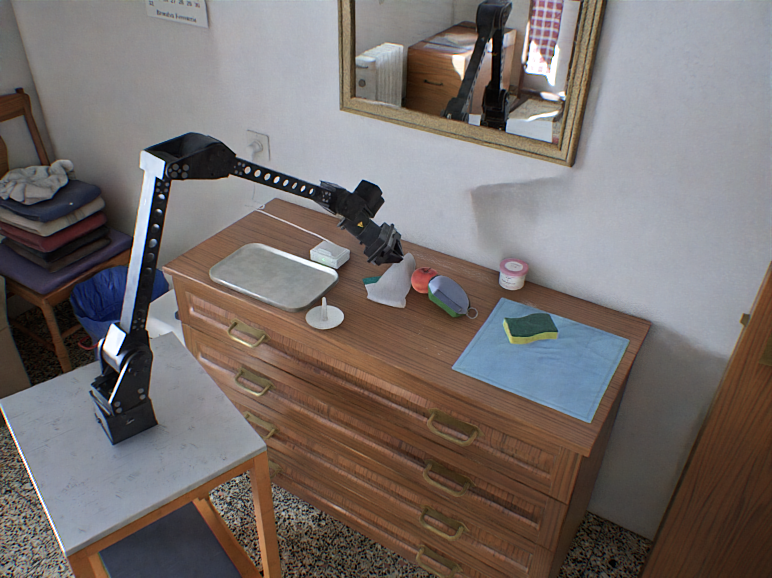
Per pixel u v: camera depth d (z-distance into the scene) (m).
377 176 1.801
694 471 1.470
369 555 1.938
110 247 2.431
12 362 2.280
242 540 1.973
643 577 1.714
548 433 1.272
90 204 2.307
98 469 1.207
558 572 1.765
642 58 1.302
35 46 2.350
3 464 2.191
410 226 1.824
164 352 1.471
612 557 1.942
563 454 1.295
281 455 1.887
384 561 1.923
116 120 2.304
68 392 1.366
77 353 2.646
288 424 1.786
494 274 1.708
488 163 1.598
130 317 1.191
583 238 1.559
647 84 1.320
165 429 1.287
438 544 1.678
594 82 1.373
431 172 1.700
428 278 1.601
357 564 1.914
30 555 1.924
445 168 1.671
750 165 1.290
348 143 1.800
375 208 1.570
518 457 1.376
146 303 1.200
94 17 2.108
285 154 1.947
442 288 1.536
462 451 1.454
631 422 1.741
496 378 1.389
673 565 1.647
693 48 1.246
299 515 2.046
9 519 2.021
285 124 1.890
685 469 1.492
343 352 1.511
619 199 1.465
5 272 2.307
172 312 2.101
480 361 1.431
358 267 1.727
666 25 1.252
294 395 1.707
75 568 1.103
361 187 1.560
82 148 2.499
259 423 1.863
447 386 1.369
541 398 1.342
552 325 1.493
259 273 1.693
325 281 1.667
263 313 1.582
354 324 1.532
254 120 1.948
